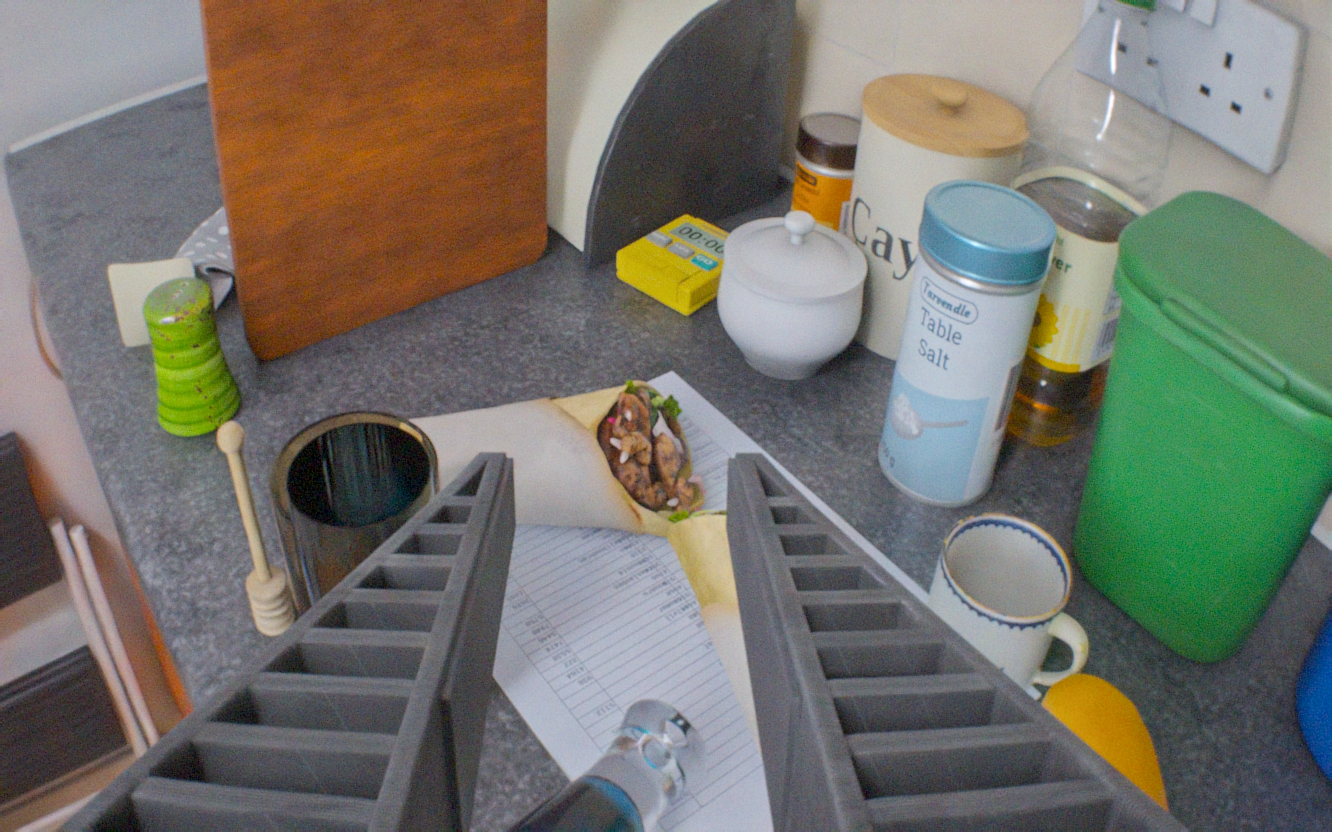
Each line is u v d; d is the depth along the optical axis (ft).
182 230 2.581
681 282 2.347
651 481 1.821
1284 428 1.331
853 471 1.989
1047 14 2.096
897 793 0.277
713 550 1.578
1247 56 1.636
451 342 2.245
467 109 2.184
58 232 2.573
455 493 0.444
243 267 2.024
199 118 3.131
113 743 3.989
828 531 0.409
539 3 2.165
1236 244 1.535
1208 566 1.532
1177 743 1.511
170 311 1.846
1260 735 1.510
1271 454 1.365
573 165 2.475
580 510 1.749
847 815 0.246
